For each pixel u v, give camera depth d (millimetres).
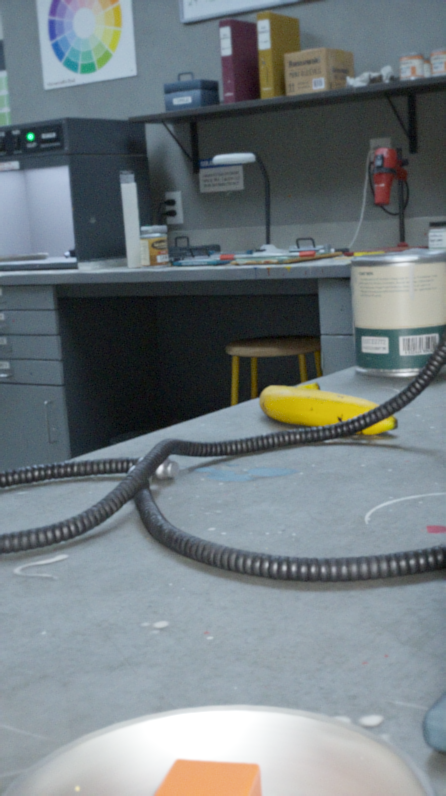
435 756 356
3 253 4187
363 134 3522
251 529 623
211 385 3980
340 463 767
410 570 524
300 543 591
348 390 1064
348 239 3596
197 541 568
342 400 859
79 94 4151
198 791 299
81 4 4064
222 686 420
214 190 3881
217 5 3733
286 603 503
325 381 1128
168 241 4012
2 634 488
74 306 3700
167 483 743
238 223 3850
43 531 607
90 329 3772
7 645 475
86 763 318
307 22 3563
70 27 4113
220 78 3787
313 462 776
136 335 3982
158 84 3938
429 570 528
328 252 3311
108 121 3741
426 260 1103
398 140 3458
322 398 869
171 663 444
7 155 3742
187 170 3933
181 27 3840
